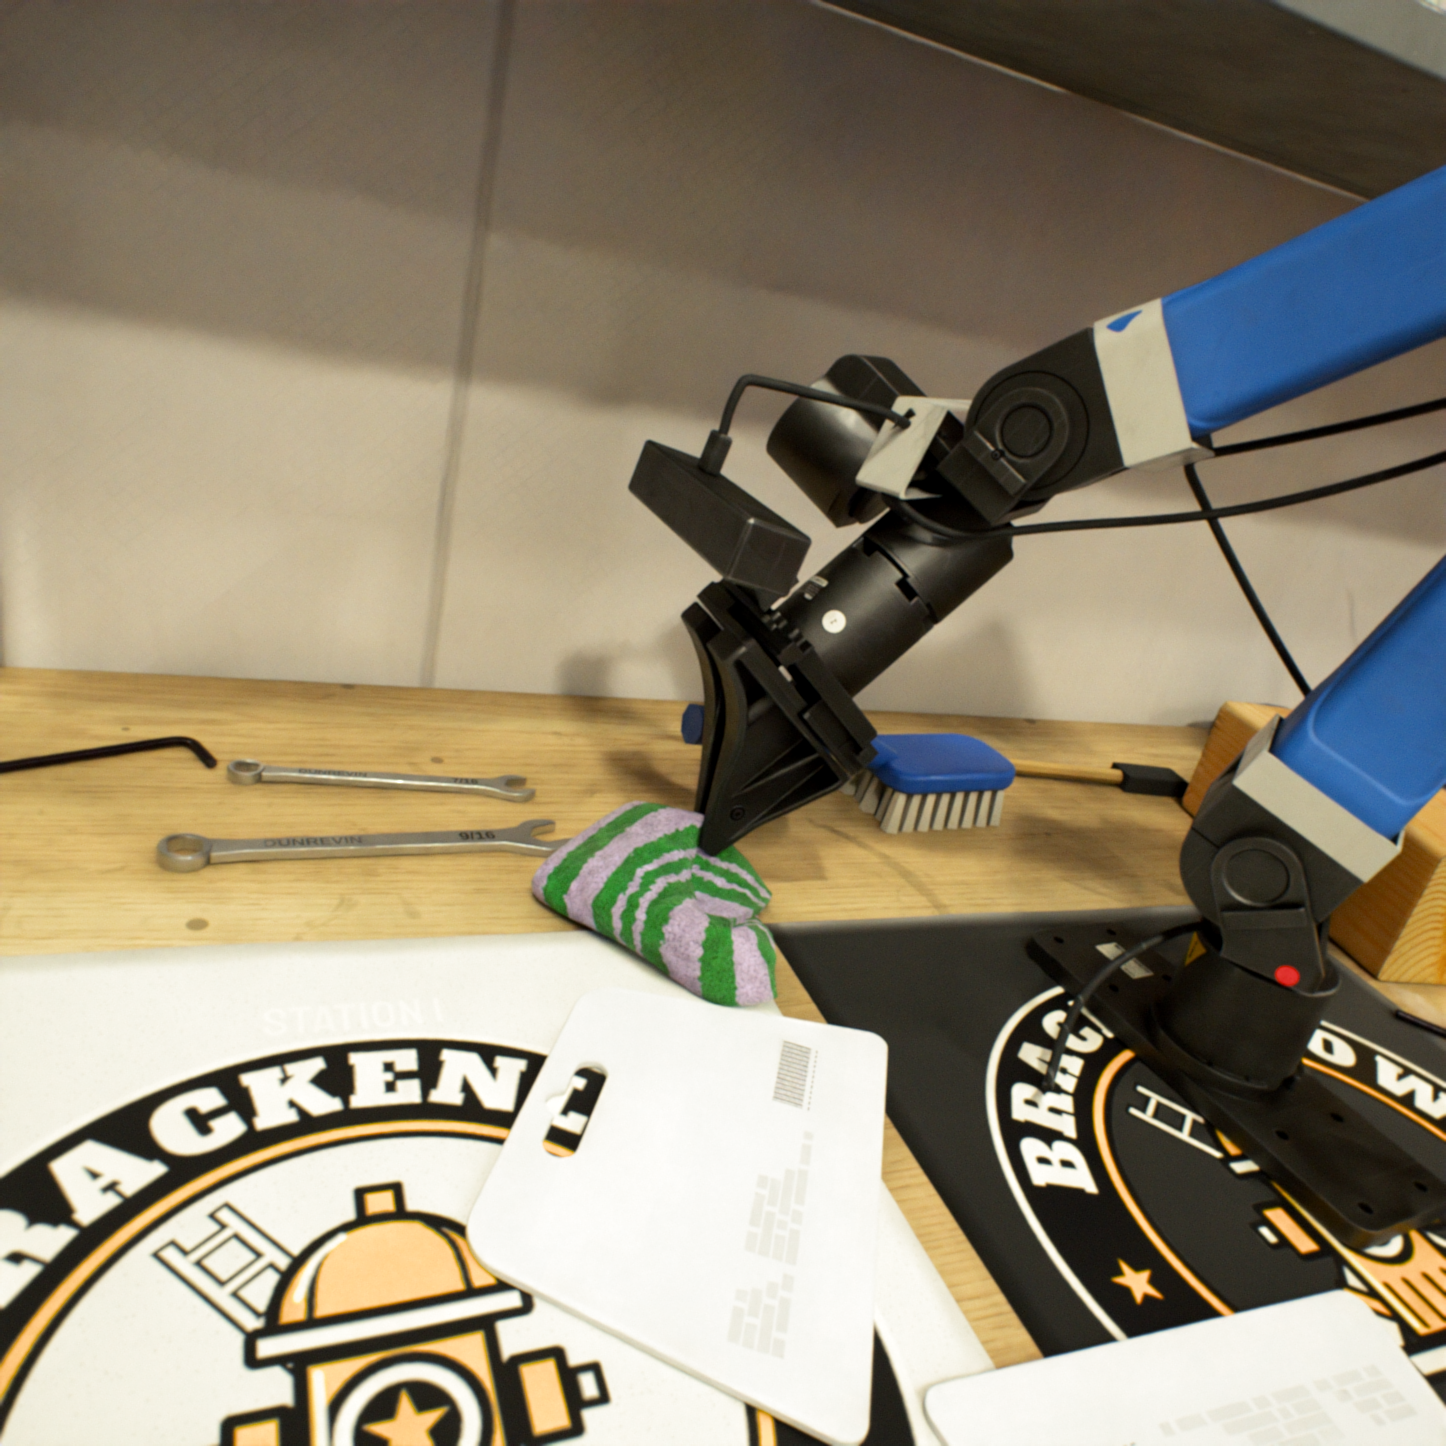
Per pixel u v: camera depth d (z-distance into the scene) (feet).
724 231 2.187
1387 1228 1.424
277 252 1.924
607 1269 1.130
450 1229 1.148
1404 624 1.386
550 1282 1.101
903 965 1.790
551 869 1.693
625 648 2.530
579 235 2.092
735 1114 1.378
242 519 2.102
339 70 1.838
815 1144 1.362
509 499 2.274
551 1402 1.005
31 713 1.897
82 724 1.901
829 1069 1.498
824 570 1.694
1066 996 1.815
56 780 1.732
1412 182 1.299
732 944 1.571
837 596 1.647
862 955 1.789
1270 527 3.104
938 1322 1.183
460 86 1.912
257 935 1.505
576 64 1.961
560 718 2.357
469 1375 1.013
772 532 1.369
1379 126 1.935
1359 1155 1.547
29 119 1.720
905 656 2.838
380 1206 1.157
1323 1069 1.786
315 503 2.137
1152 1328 1.240
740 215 2.185
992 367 2.548
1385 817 1.417
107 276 1.850
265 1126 1.218
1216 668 3.286
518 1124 1.280
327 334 2.011
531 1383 1.017
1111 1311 1.249
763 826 2.118
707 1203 1.239
